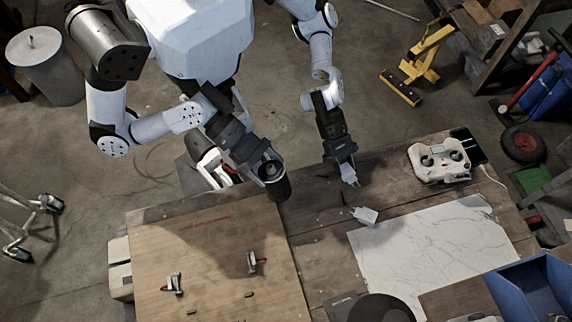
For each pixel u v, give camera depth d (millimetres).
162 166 2092
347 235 1095
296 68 2459
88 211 1955
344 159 1220
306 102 1084
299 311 978
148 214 1116
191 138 1775
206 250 1050
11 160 2090
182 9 792
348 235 1095
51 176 2047
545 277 599
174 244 1056
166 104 2298
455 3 2459
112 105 869
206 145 1748
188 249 1050
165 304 978
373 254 1070
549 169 2135
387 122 2267
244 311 975
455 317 573
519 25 1883
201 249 1051
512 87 2425
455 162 1171
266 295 995
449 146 1199
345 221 1120
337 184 1177
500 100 2370
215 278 1013
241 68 2449
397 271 1048
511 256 1074
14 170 2060
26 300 1734
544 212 1428
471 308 580
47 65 1962
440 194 1167
